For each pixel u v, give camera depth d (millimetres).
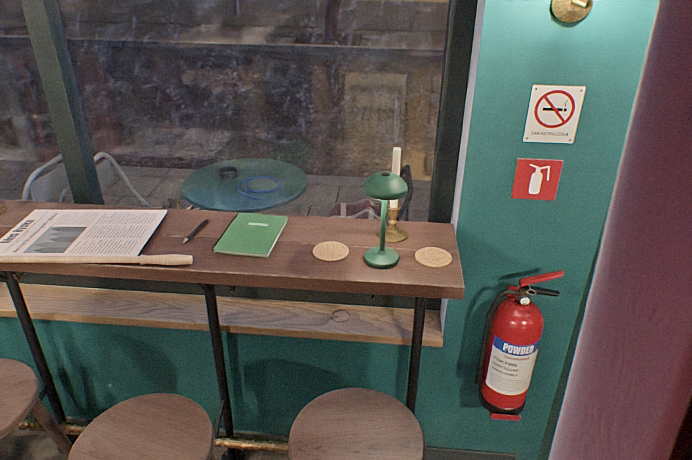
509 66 1342
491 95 1380
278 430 2077
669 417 365
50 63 1583
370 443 1266
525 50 1320
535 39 1305
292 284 1331
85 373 2019
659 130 361
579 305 1670
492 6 1278
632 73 1323
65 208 1619
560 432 523
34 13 1516
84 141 1735
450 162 1621
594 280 459
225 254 1404
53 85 1616
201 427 1298
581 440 476
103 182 2749
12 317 1913
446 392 1900
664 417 370
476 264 1631
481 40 1318
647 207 376
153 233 1494
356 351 1845
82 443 1253
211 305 1690
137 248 1396
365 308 1899
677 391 356
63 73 1605
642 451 395
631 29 1275
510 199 1517
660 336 371
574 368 495
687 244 343
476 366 1829
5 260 1353
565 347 1755
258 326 1807
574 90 1353
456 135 1578
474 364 1825
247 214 1574
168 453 1235
